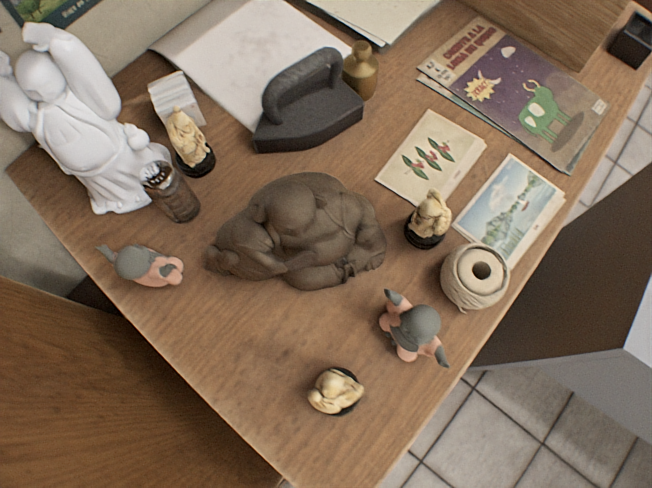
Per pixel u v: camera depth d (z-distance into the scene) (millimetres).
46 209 497
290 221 350
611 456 1115
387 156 528
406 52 596
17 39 427
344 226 407
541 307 904
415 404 418
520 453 1126
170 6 583
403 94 566
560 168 517
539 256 479
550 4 535
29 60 314
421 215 414
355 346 439
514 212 497
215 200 502
